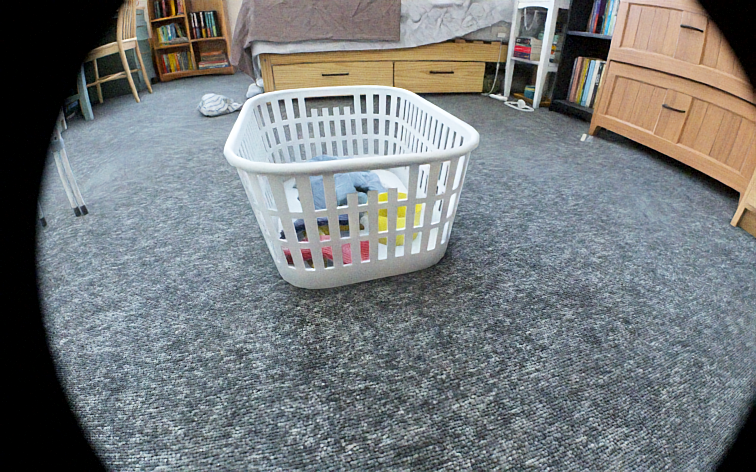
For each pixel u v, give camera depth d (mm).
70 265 622
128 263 639
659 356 489
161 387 420
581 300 595
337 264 572
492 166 1128
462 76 2118
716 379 446
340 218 708
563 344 511
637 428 394
